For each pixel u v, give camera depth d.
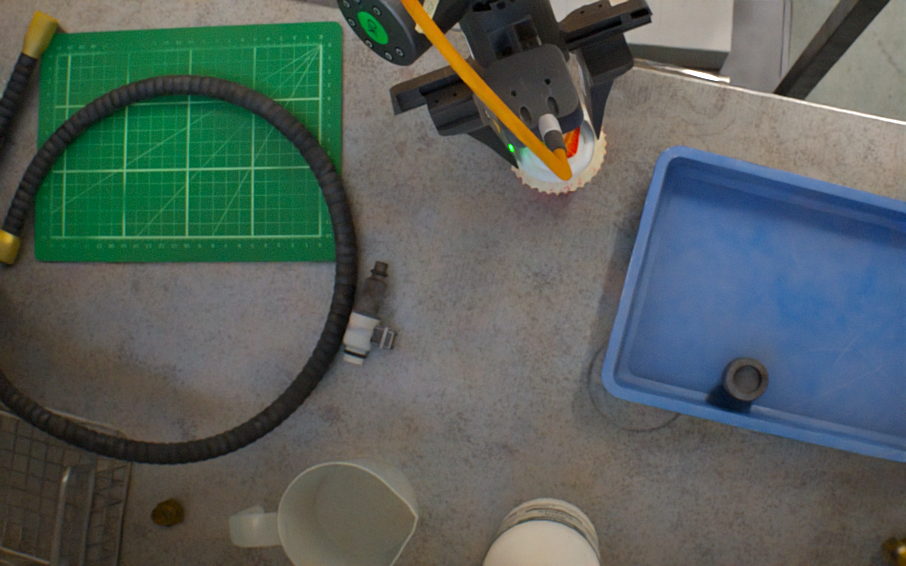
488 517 0.872
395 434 0.883
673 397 0.872
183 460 0.812
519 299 0.901
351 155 0.920
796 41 1.861
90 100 0.923
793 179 0.887
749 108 0.927
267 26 0.934
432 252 0.907
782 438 0.883
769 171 0.888
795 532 0.870
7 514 0.867
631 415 0.886
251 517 0.871
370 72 0.931
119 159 0.915
